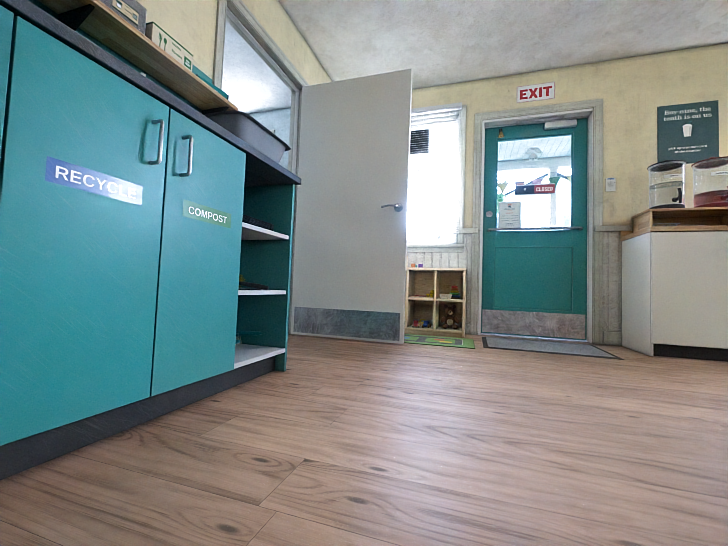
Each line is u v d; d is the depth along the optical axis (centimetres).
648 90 278.7
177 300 95.4
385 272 243.1
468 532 55.9
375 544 52.6
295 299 264.4
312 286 260.5
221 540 52.3
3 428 60.4
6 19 59.7
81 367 72.3
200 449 80.2
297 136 278.2
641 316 242.7
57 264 67.7
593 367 187.6
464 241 317.1
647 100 278.5
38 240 64.7
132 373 83.2
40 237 65.0
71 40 68.4
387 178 246.8
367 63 303.9
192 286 100.3
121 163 79.5
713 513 63.3
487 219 322.0
